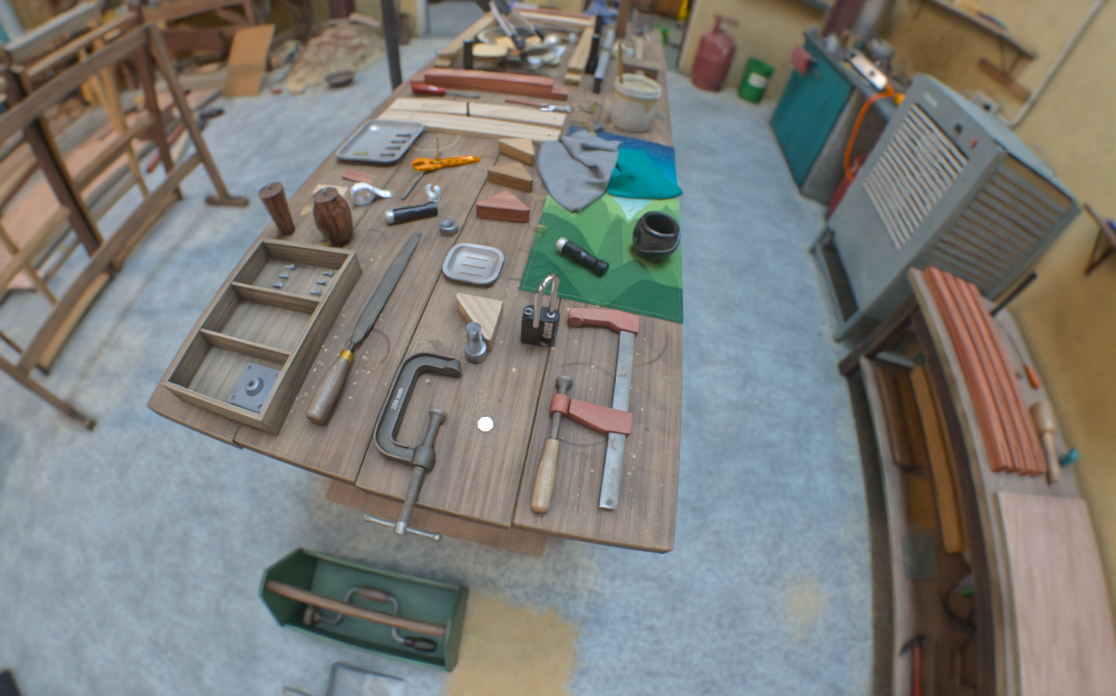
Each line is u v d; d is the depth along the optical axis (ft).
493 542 3.026
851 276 5.181
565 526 1.565
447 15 12.584
